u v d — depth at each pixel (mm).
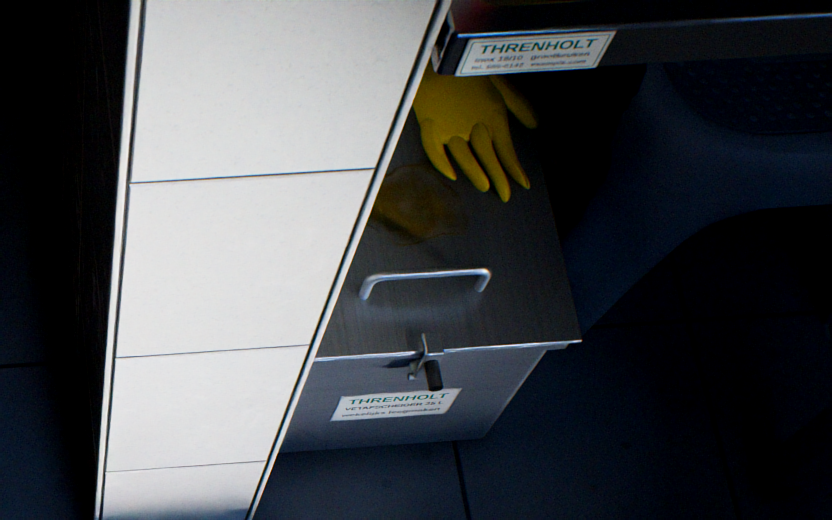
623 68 1298
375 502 1613
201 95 806
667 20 773
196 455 1330
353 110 832
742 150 1406
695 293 1715
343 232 964
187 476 1379
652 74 1433
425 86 1423
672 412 1658
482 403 1507
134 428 1256
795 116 1415
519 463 1633
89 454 1469
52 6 1591
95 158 1061
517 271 1374
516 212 1397
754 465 1637
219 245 967
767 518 1614
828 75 1434
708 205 1463
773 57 1439
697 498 1621
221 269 998
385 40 773
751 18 775
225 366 1150
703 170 1428
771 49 801
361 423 1532
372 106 830
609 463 1635
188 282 1012
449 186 1406
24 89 1805
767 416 1659
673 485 1626
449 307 1359
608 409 1659
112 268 984
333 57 784
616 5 776
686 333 1696
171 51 767
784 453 1567
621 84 1306
